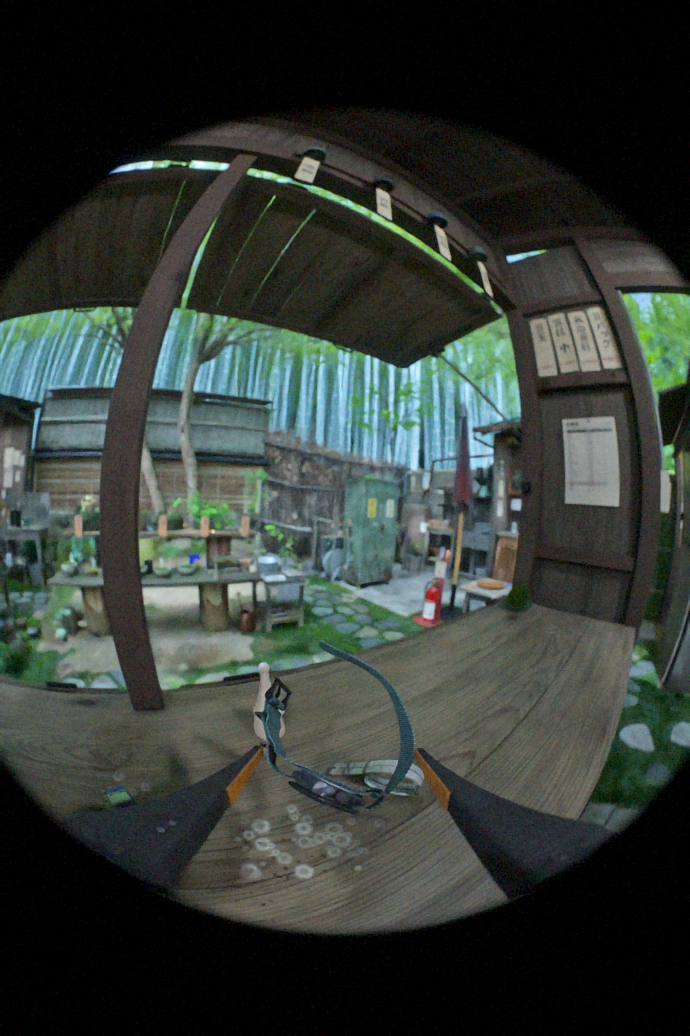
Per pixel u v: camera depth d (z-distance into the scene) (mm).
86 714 231
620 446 624
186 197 312
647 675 1092
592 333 618
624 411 590
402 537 5237
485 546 3876
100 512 265
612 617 635
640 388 491
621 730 746
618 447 631
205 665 1704
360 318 1006
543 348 806
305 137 271
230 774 86
